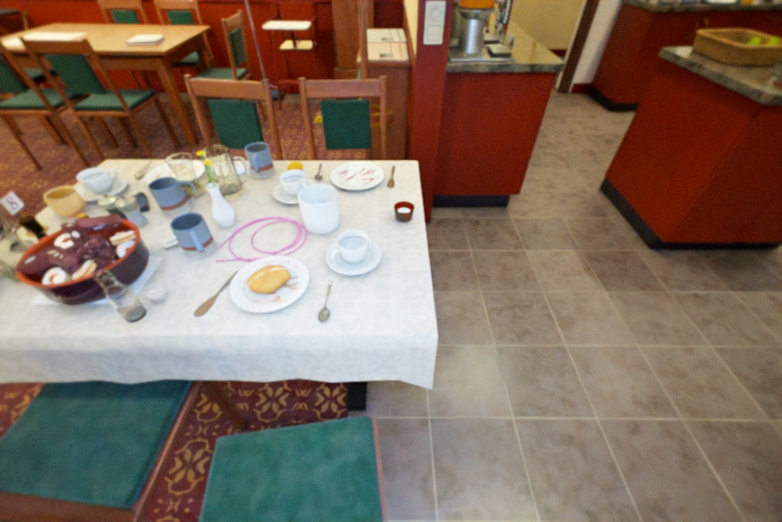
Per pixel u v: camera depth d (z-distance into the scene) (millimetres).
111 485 798
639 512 1154
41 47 2178
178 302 829
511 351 1587
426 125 1828
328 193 1030
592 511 1155
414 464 1252
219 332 767
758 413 1390
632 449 1291
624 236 2183
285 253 955
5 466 828
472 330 1670
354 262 896
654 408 1401
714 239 1969
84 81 2325
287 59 3838
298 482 800
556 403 1414
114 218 871
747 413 1390
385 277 888
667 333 1660
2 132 3268
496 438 1316
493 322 1704
